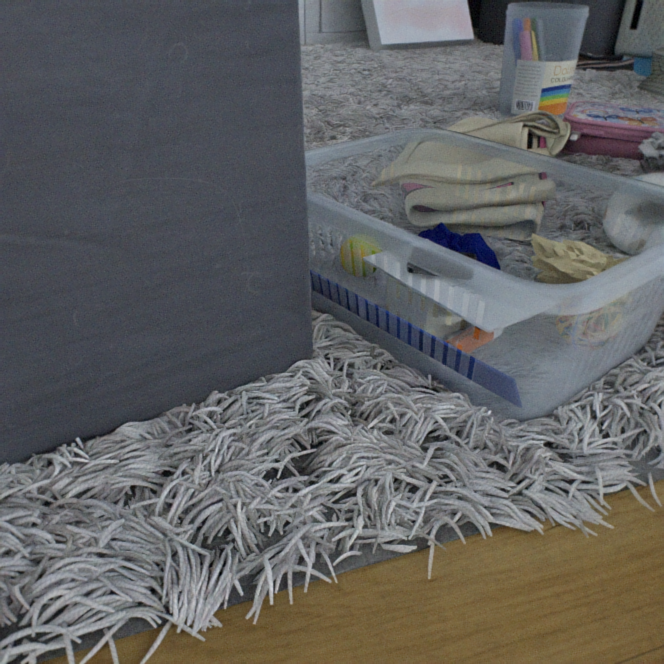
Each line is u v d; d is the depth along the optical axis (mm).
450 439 369
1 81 256
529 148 735
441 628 280
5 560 289
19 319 305
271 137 338
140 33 277
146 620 279
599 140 815
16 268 292
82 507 317
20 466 347
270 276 377
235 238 351
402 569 306
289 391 395
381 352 441
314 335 454
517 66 967
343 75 1263
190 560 297
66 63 266
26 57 257
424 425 371
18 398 326
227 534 312
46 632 273
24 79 260
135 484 331
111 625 277
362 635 277
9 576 286
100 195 298
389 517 321
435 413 377
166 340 356
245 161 335
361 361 430
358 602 291
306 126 927
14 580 284
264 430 365
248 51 310
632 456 366
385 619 284
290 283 388
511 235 613
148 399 370
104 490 334
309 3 1628
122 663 266
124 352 345
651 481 352
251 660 267
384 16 1515
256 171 341
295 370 414
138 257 323
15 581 284
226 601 281
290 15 315
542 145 736
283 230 368
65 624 273
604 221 586
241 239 354
